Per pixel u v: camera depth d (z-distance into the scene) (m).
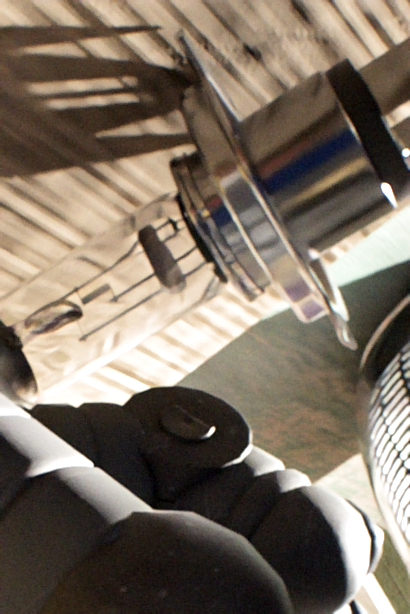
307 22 0.197
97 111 0.194
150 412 0.138
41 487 0.095
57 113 0.191
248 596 0.092
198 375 0.835
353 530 0.131
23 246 0.214
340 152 0.178
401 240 0.795
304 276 0.180
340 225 0.185
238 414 0.140
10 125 0.189
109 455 0.132
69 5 0.174
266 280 0.191
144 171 0.211
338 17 0.199
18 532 0.095
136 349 0.258
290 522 0.130
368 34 0.205
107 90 0.191
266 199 0.172
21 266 0.219
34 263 0.220
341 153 0.178
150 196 0.217
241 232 0.177
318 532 0.129
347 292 0.823
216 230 0.184
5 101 0.184
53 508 0.095
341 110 0.177
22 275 0.221
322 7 0.195
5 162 0.195
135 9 0.180
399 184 0.182
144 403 0.139
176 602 0.090
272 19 0.193
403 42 0.177
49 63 0.182
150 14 0.182
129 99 0.195
